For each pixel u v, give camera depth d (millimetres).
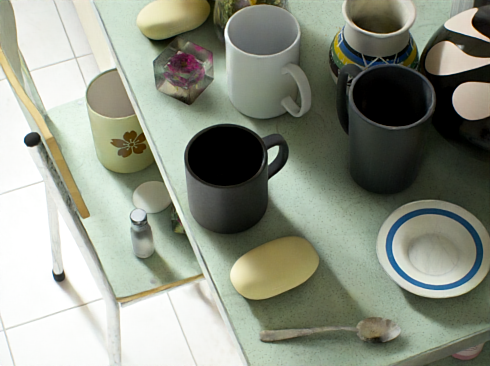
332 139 1186
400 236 1092
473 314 1050
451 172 1157
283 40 1200
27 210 2058
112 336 1482
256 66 1135
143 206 1500
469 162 1165
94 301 1936
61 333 1895
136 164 1528
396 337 1037
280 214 1126
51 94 2237
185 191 1146
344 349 1030
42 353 1871
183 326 1902
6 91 2245
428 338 1035
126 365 1856
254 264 1053
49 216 1804
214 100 1223
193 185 1060
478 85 1083
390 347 1030
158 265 1446
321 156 1172
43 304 1931
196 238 1110
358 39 1139
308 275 1059
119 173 1540
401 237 1092
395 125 1150
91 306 1928
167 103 1221
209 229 1104
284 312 1055
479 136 1088
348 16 1134
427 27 1290
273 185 1149
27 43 2329
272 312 1056
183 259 1451
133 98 1228
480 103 1081
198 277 1439
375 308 1057
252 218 1096
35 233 2025
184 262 1448
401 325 1045
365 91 1102
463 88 1091
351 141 1101
